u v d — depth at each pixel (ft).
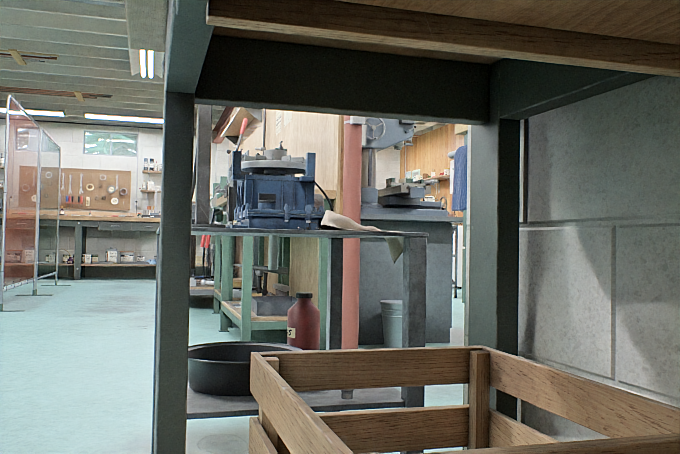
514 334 3.131
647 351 2.467
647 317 2.472
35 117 31.049
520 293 3.324
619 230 2.632
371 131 12.799
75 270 29.530
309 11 1.413
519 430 2.541
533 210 3.230
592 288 2.784
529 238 3.258
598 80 2.434
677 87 2.359
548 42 1.582
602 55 1.625
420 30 1.486
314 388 2.620
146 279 30.932
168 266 2.682
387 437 2.703
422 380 2.754
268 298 12.076
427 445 2.753
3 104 28.250
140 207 32.602
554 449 1.416
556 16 1.461
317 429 1.554
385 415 2.703
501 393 3.104
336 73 2.996
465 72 3.184
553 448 1.423
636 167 2.549
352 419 2.662
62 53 20.292
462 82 3.178
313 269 12.150
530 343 3.225
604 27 1.528
